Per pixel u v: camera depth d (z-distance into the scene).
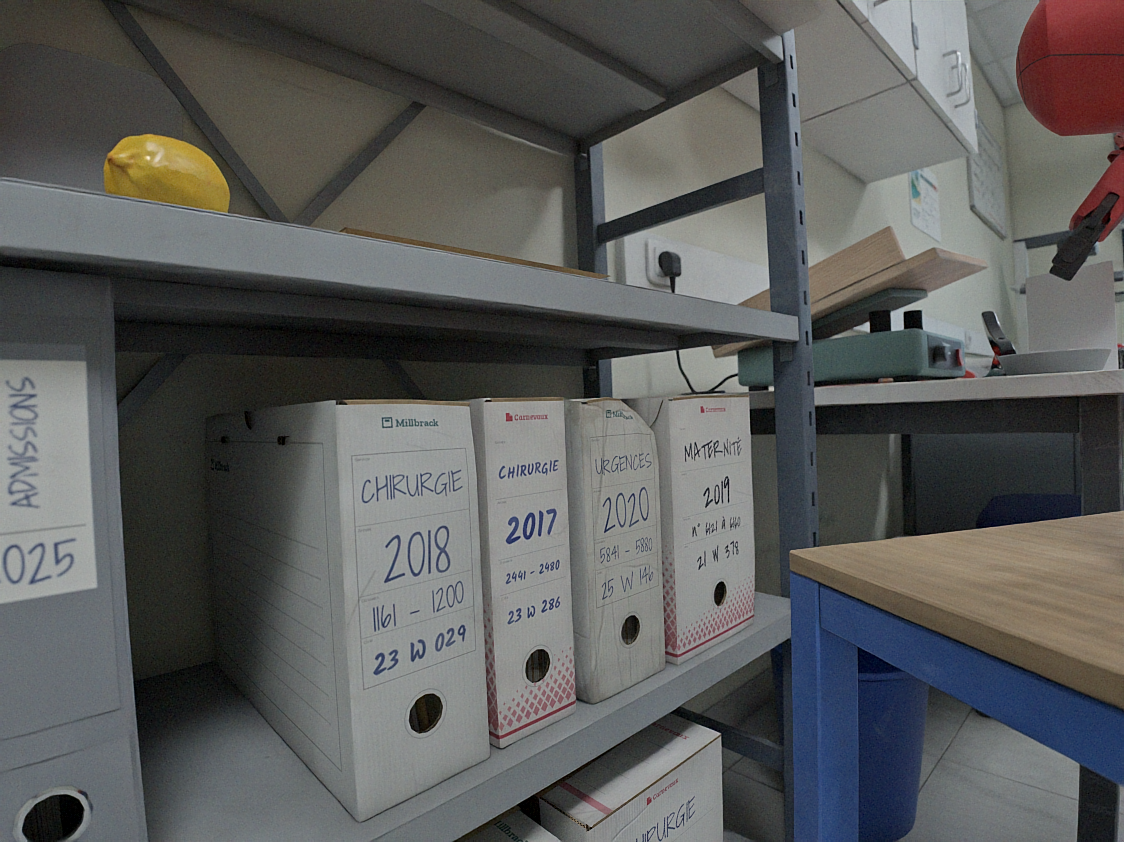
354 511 0.348
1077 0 0.332
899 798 0.906
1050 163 3.684
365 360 0.745
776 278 0.734
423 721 0.398
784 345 0.723
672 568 0.553
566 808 0.493
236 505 0.503
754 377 1.018
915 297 0.974
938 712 1.304
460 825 0.372
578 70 0.739
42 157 0.391
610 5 0.644
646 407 0.568
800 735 0.437
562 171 0.989
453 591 0.394
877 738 0.893
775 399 0.741
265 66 0.666
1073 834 0.890
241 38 0.623
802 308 0.717
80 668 0.270
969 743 1.173
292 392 0.683
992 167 3.411
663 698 0.517
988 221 3.240
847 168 1.826
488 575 0.420
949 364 0.927
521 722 0.434
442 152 0.829
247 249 0.295
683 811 0.554
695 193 0.828
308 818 0.350
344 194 0.730
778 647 1.100
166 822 0.345
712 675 0.570
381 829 0.340
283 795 0.373
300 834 0.336
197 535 0.611
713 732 0.602
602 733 0.463
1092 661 0.231
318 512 0.365
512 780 0.401
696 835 0.568
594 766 0.553
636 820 0.507
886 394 0.719
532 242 0.940
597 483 0.488
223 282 0.423
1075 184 3.593
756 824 0.982
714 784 0.590
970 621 0.289
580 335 0.690
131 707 0.285
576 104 0.858
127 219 0.260
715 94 1.326
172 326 0.573
